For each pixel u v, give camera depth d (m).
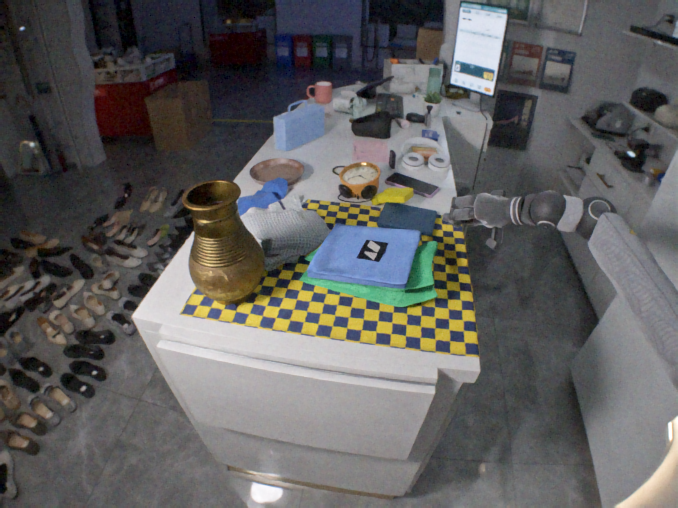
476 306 1.994
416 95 1.940
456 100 1.915
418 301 0.752
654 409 0.950
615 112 2.014
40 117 3.051
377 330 0.720
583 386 1.418
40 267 2.142
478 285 2.124
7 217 2.614
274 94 5.049
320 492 1.243
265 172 1.209
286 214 0.961
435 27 2.509
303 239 0.881
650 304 0.520
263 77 5.894
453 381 0.677
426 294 0.762
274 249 0.858
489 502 1.199
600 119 2.083
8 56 2.648
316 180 1.181
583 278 2.032
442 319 0.743
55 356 1.624
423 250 0.823
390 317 0.746
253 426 0.846
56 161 3.366
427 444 0.864
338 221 1.004
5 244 2.325
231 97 4.971
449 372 0.660
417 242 0.816
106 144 3.752
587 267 1.999
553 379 1.616
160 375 1.603
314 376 0.659
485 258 2.317
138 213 2.649
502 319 1.919
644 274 0.538
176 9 6.391
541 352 1.743
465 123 1.749
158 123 3.370
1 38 2.537
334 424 0.764
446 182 1.196
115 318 1.843
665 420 0.888
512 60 2.221
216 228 0.641
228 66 6.728
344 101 1.674
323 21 6.276
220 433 1.037
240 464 1.202
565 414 1.468
